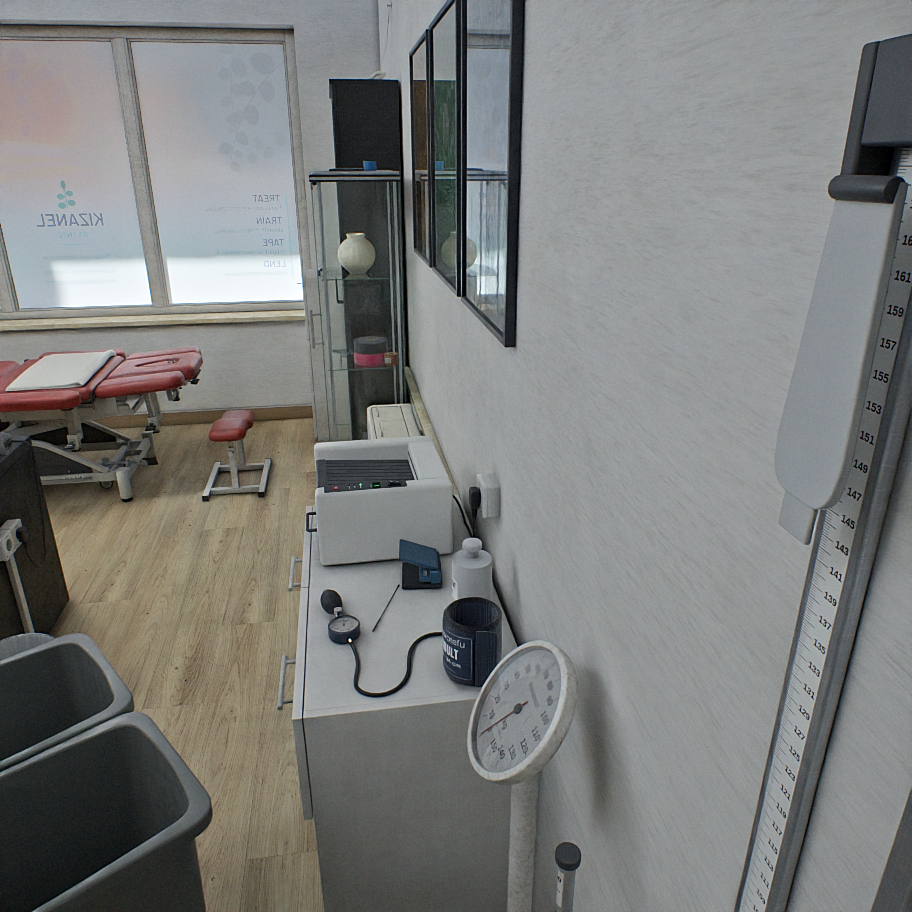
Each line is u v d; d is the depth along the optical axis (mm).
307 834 1947
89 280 4743
